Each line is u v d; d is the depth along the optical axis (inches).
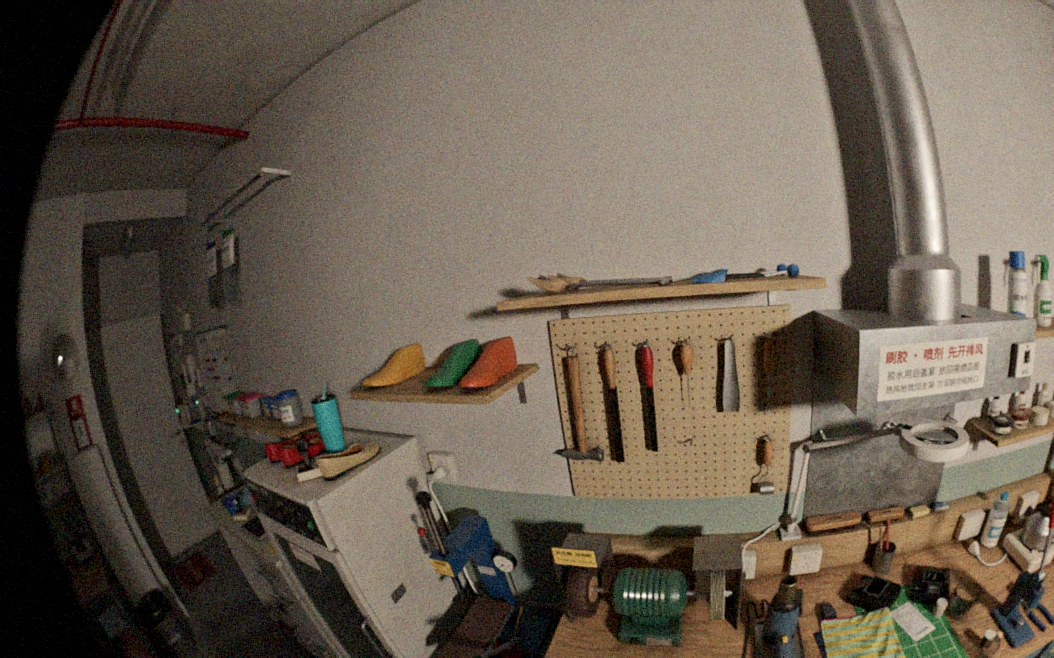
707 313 36.03
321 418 35.41
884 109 24.98
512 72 34.92
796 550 36.44
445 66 35.67
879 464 36.48
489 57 34.87
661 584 30.59
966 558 30.44
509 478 43.42
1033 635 15.24
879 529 35.54
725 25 31.00
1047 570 21.68
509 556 39.03
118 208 25.96
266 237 44.54
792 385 36.70
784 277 29.47
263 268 45.68
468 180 37.77
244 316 48.77
